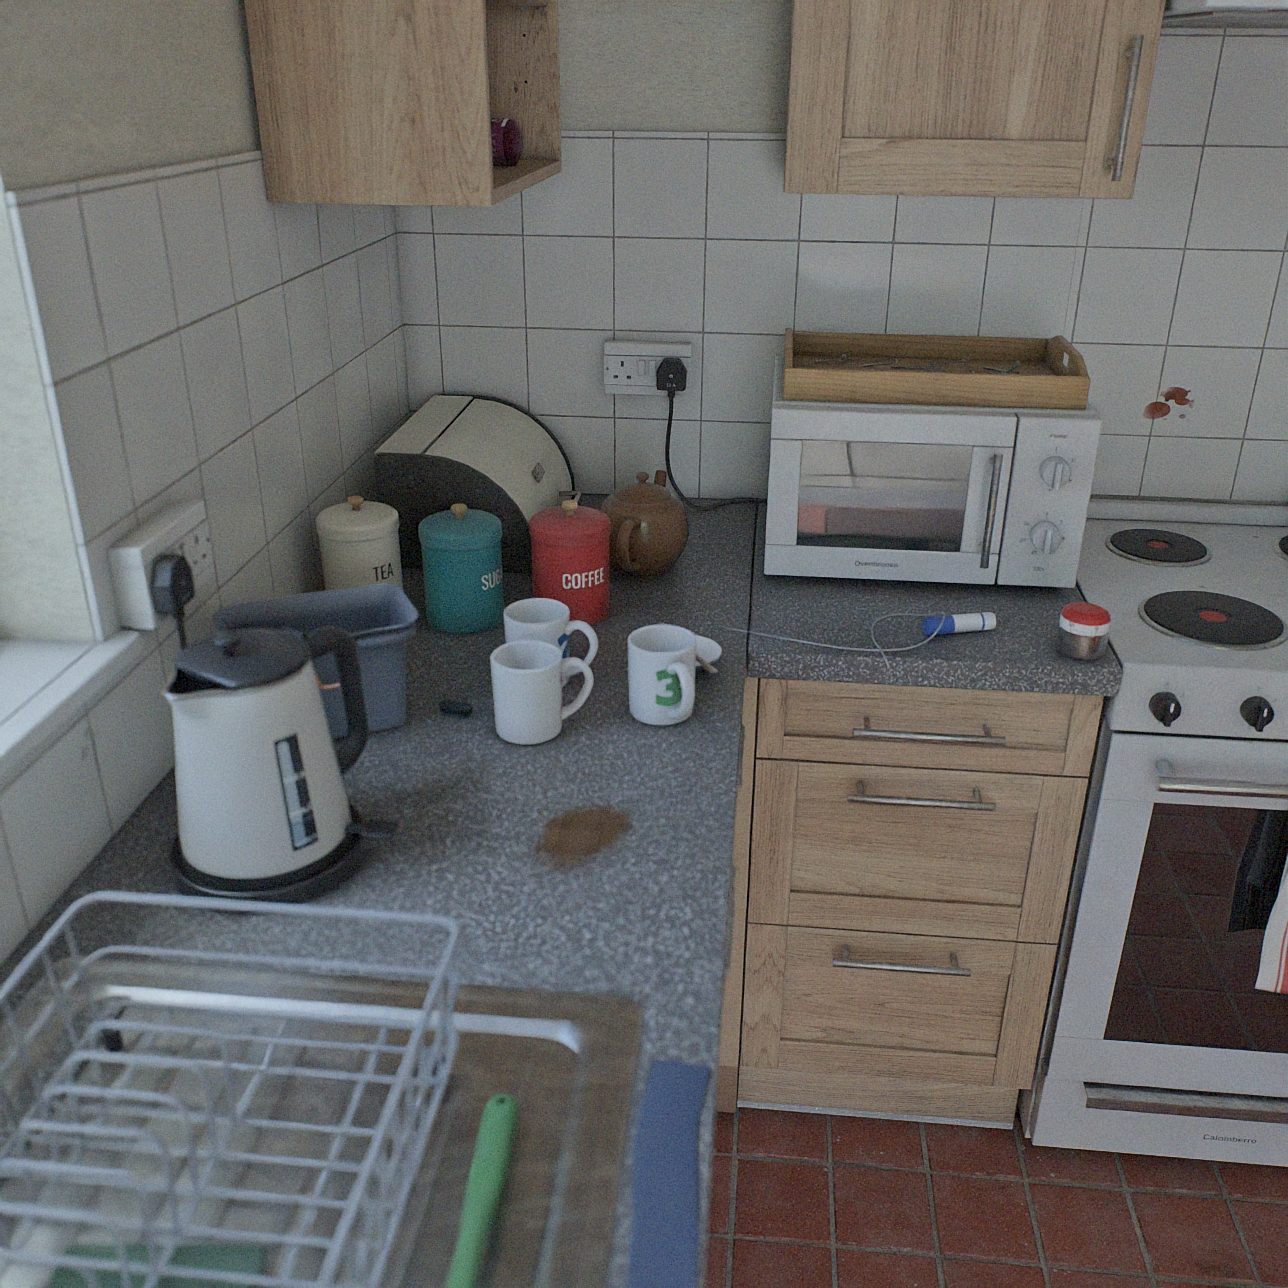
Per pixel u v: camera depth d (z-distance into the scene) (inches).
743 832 70.36
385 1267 31.35
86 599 46.22
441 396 82.85
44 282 41.90
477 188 58.48
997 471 65.94
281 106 57.82
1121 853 67.23
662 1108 35.89
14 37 40.19
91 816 46.59
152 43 48.95
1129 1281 70.97
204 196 53.24
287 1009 39.64
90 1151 34.60
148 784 50.88
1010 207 75.87
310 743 43.70
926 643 64.74
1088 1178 77.50
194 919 43.67
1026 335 78.99
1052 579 70.01
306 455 66.52
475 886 45.51
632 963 41.70
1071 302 77.86
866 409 67.58
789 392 68.74
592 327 81.60
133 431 48.26
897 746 67.01
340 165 58.67
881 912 71.74
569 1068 37.57
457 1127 35.47
